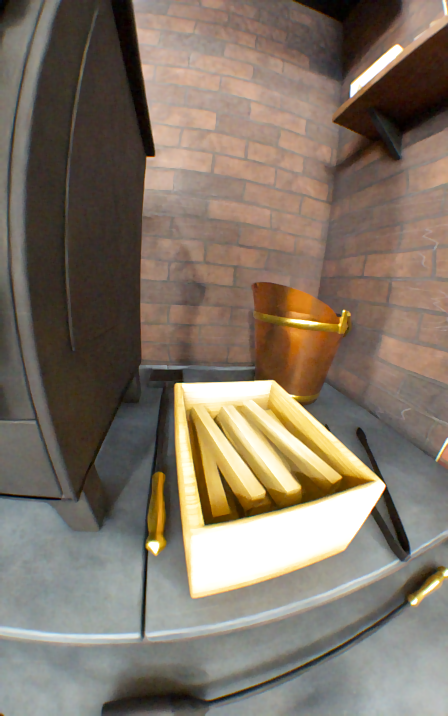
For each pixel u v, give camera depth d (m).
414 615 0.205
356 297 0.645
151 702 0.115
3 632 0.103
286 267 0.783
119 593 0.165
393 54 0.264
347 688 0.137
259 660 0.177
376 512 0.265
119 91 0.182
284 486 0.204
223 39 0.464
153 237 0.658
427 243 0.411
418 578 0.259
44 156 0.105
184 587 0.181
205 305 0.767
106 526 0.232
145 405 0.523
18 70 0.068
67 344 0.172
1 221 0.098
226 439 0.275
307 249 0.776
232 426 0.311
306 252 0.779
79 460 0.188
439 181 0.357
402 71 0.260
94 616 0.139
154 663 0.165
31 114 0.082
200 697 0.135
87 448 0.209
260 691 0.136
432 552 0.298
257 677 0.158
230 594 0.178
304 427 0.313
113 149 0.209
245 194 0.670
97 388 0.245
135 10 0.370
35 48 0.065
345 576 0.194
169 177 0.607
